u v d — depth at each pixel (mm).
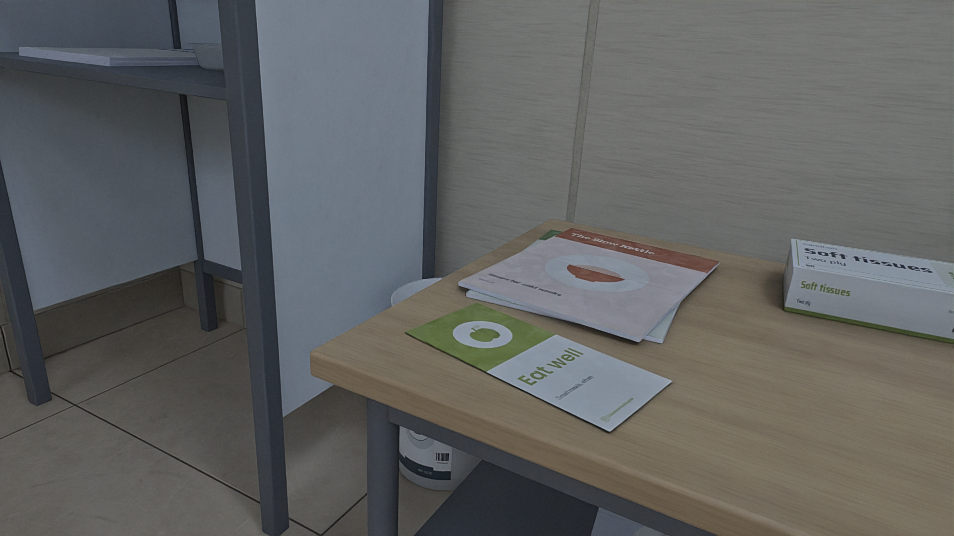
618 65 896
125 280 1263
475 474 810
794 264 644
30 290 1113
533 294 637
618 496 454
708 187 882
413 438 975
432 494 991
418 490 998
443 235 1133
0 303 1227
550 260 738
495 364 515
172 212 1321
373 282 973
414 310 610
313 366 526
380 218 952
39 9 1032
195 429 1117
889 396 504
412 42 926
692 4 827
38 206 1094
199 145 1304
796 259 660
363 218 916
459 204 1097
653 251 789
